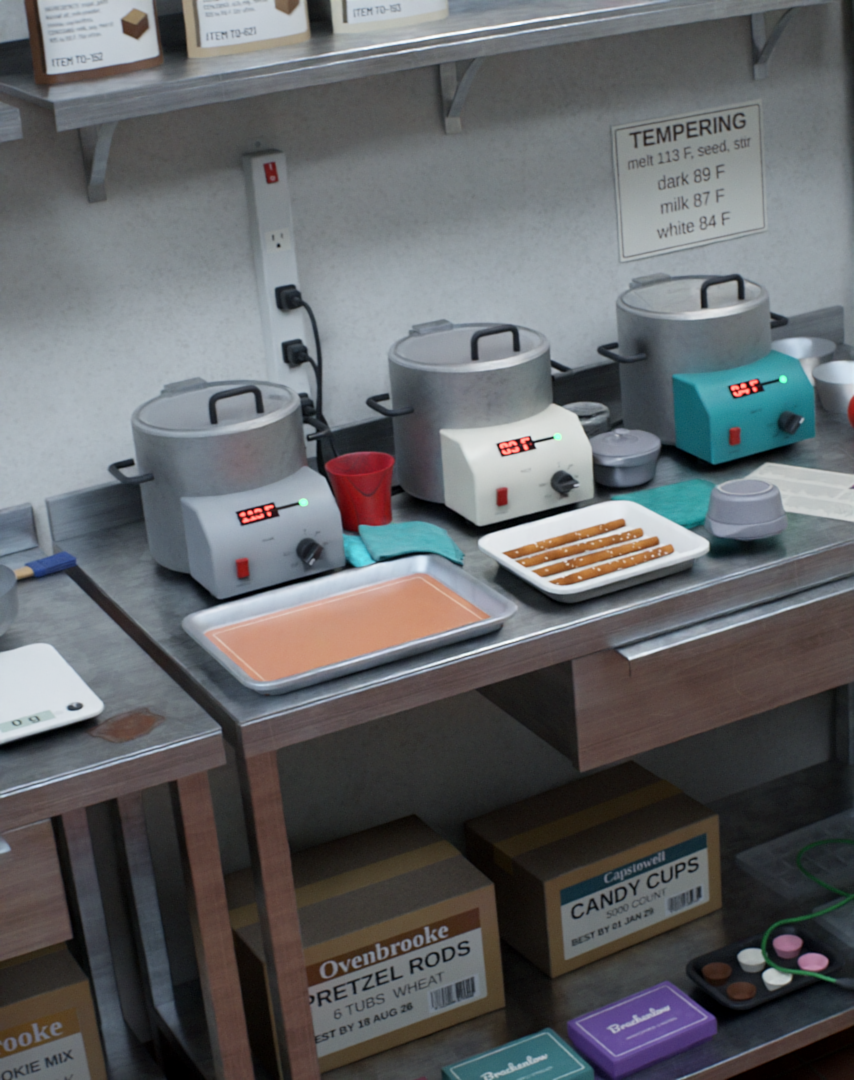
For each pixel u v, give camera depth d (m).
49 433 2.745
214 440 2.522
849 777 3.435
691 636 2.447
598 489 2.778
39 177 2.637
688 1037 2.773
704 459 2.806
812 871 3.176
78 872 2.876
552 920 2.943
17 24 2.566
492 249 2.964
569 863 2.956
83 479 2.786
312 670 2.276
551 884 2.923
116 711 2.282
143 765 2.196
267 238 2.764
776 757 3.489
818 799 3.378
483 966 2.882
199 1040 2.909
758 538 2.517
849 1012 2.836
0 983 2.644
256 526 2.518
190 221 2.747
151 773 2.203
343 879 2.891
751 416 2.796
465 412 2.677
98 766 2.174
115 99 2.362
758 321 2.835
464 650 2.349
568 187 2.990
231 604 2.465
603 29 2.618
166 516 2.583
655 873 3.016
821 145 3.167
